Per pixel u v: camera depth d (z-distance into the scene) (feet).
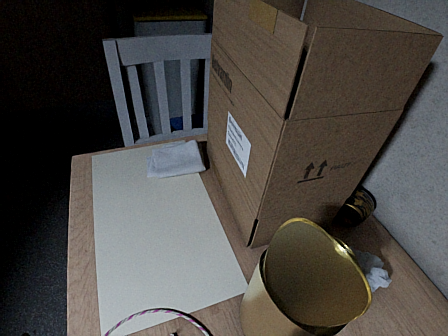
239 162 1.398
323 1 1.395
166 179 1.875
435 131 1.319
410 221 1.561
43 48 4.527
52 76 4.916
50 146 5.609
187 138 2.253
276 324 0.856
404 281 1.457
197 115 4.636
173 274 1.377
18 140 5.488
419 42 0.836
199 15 3.810
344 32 0.722
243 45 1.107
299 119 0.914
